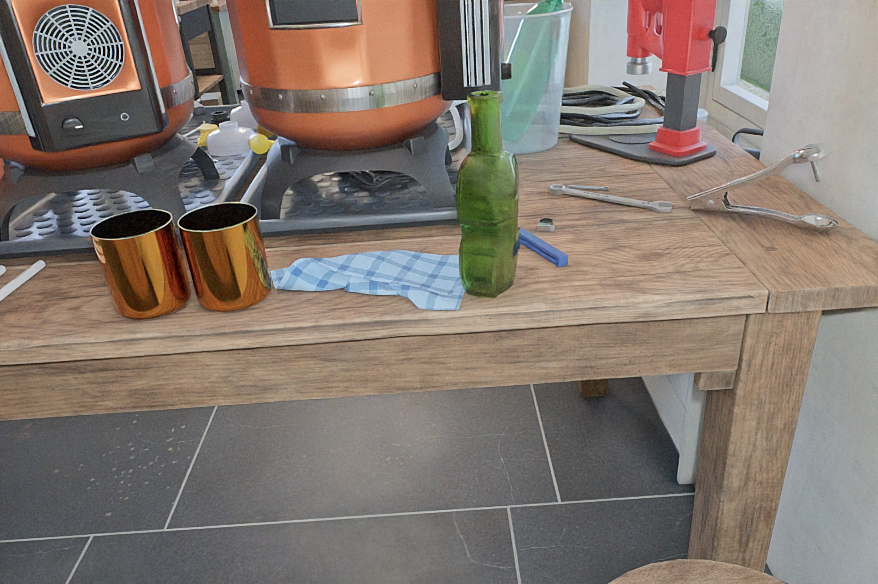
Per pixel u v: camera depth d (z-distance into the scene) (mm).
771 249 778
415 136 900
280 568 1384
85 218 999
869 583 886
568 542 1397
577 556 1365
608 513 1457
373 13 781
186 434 1778
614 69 2253
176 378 768
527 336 757
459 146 1202
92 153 858
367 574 1358
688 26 975
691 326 757
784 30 1001
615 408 1763
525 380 784
